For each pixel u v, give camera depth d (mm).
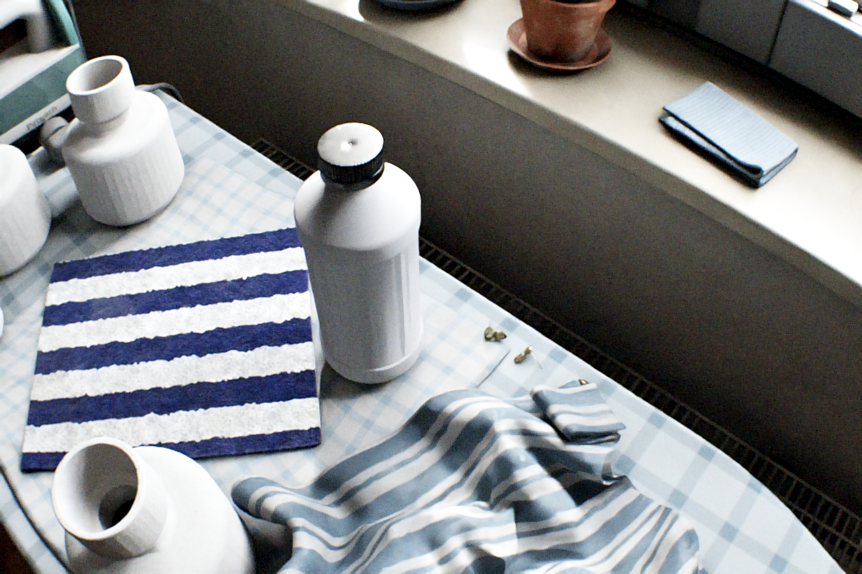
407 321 450
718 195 477
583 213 616
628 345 687
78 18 1126
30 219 540
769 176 483
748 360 585
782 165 493
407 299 434
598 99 540
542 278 713
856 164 505
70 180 622
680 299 599
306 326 515
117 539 292
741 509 431
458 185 710
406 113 691
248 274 543
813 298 496
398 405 480
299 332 511
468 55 574
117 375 485
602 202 592
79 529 304
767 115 537
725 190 480
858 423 533
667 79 561
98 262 550
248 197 600
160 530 316
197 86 960
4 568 1193
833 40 485
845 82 500
